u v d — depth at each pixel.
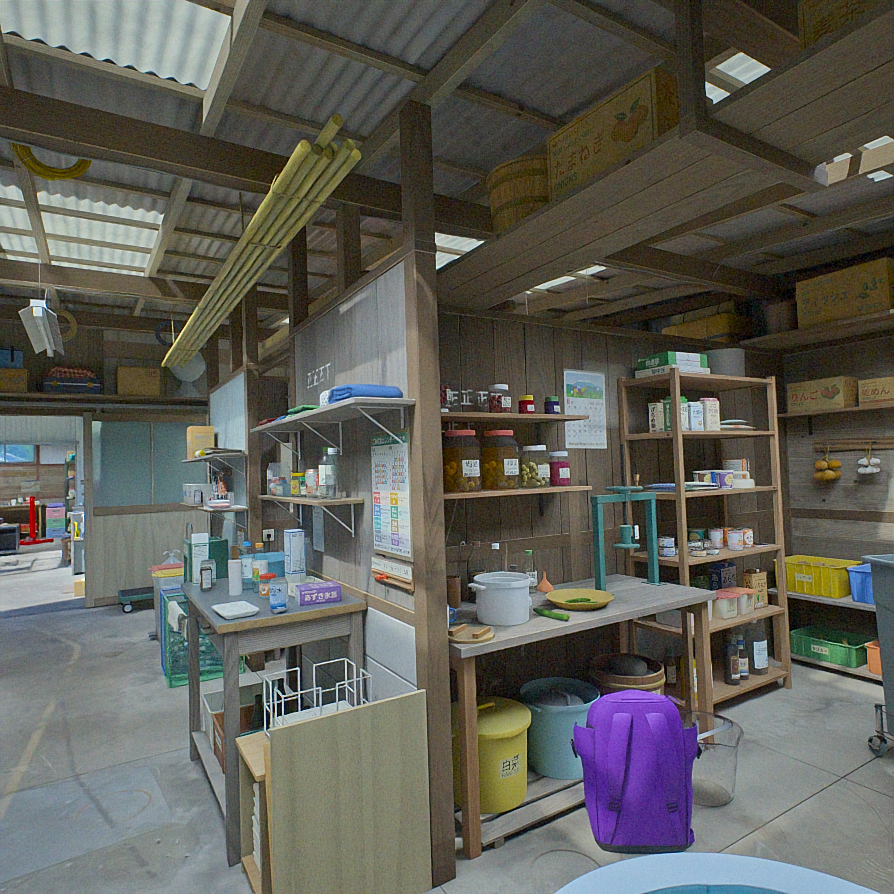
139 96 2.155
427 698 1.883
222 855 2.053
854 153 2.524
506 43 1.887
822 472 3.837
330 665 2.649
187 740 2.956
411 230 1.950
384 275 2.140
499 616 2.237
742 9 1.360
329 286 4.543
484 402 2.814
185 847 2.104
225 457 4.008
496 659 2.775
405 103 2.108
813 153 1.478
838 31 1.081
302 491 2.581
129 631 5.093
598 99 2.178
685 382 3.262
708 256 3.824
